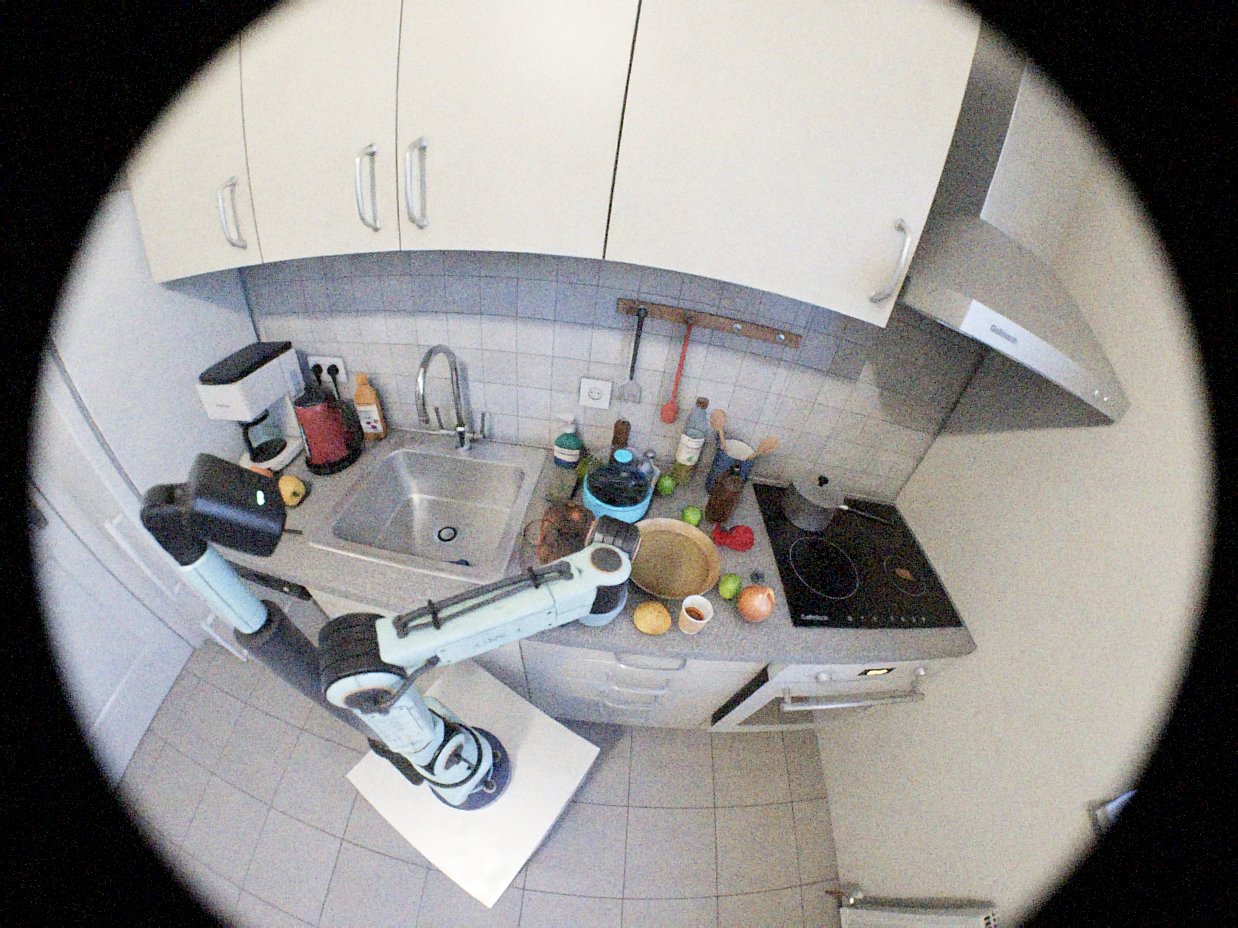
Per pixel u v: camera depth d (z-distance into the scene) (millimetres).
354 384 1013
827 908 784
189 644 1066
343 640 219
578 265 794
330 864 713
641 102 362
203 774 742
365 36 265
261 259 480
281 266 752
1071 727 404
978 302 350
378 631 241
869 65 280
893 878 667
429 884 766
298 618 885
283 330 882
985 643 706
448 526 1058
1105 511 442
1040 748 456
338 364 957
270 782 840
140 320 464
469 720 685
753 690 887
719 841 1004
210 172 348
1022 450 680
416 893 732
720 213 457
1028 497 653
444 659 262
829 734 1256
